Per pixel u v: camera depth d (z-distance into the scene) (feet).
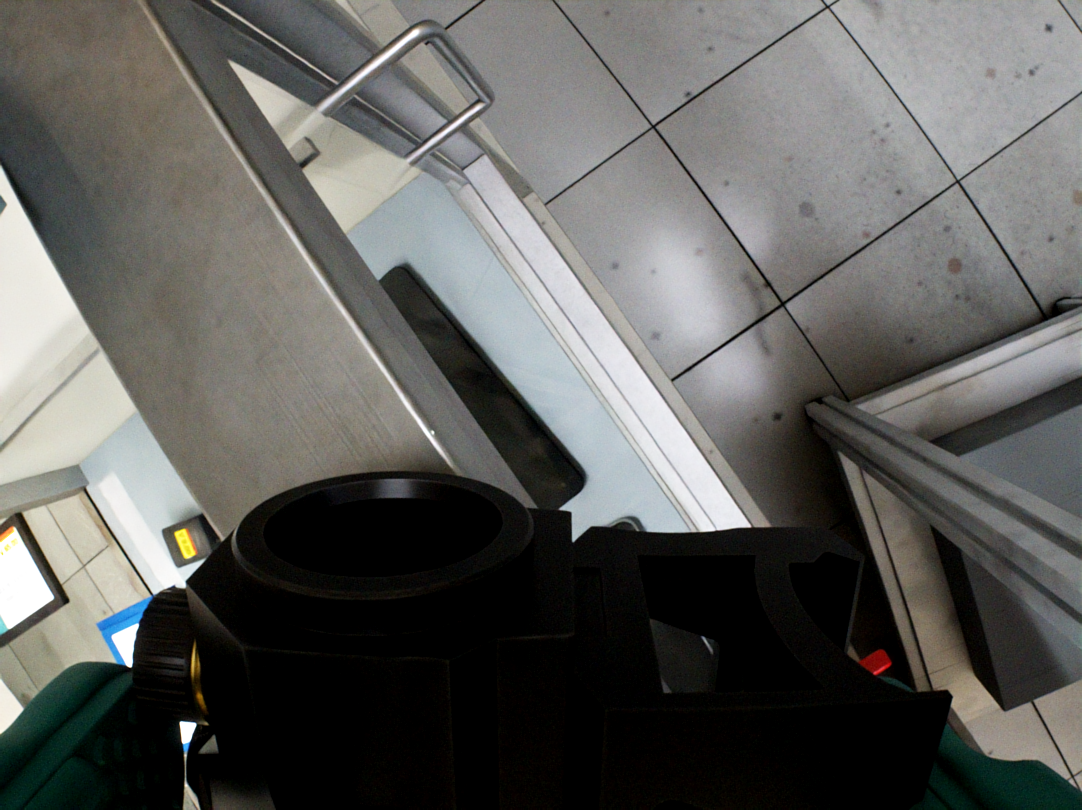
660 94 3.294
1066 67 2.977
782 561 0.271
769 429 3.364
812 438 3.337
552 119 3.382
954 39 3.054
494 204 2.039
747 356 3.350
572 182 3.397
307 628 0.200
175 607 0.247
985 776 0.199
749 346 3.344
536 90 3.380
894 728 0.190
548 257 2.030
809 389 3.319
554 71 3.359
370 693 0.192
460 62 1.154
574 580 0.262
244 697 0.200
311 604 0.197
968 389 2.744
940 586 2.829
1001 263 3.124
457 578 0.205
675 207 3.335
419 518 0.279
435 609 0.202
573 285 2.027
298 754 0.199
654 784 0.196
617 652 0.215
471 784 0.204
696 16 3.232
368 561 0.281
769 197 3.267
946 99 3.091
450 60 1.133
